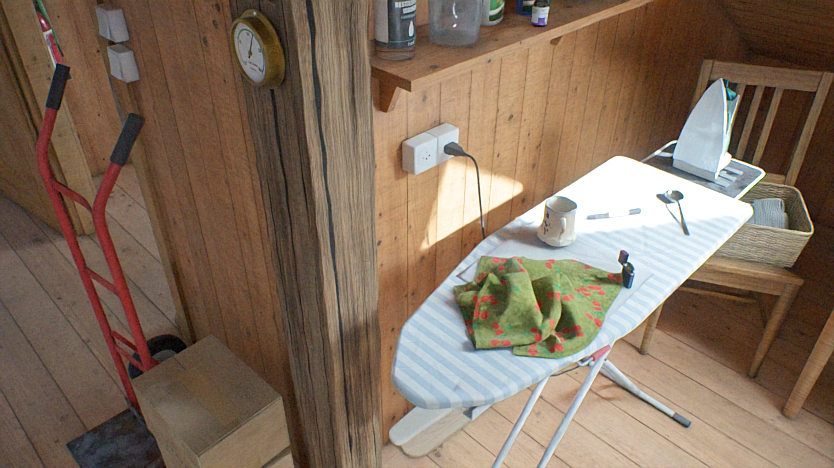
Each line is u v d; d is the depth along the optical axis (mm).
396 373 1079
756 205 2091
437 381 1065
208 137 1409
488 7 1298
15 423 2042
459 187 1685
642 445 1991
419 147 1425
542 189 2025
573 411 1598
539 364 1097
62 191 1561
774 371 2249
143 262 2736
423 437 1995
